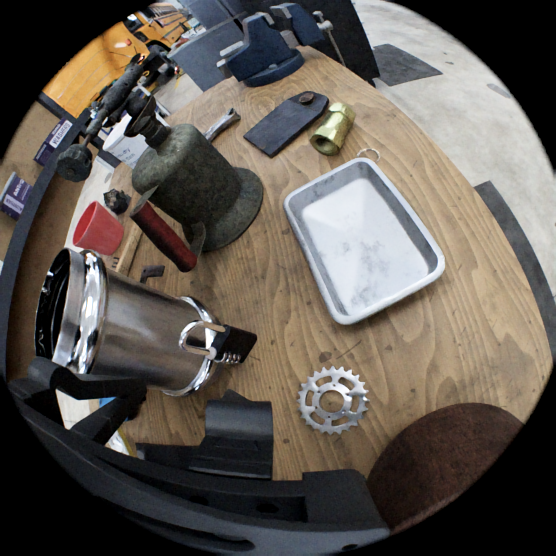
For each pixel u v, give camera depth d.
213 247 0.359
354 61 1.283
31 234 0.381
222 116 0.528
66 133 0.416
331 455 0.209
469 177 1.047
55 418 0.062
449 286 0.221
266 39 0.420
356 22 0.996
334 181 0.302
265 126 0.419
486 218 0.220
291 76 0.487
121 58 2.947
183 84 3.577
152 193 0.255
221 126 0.478
